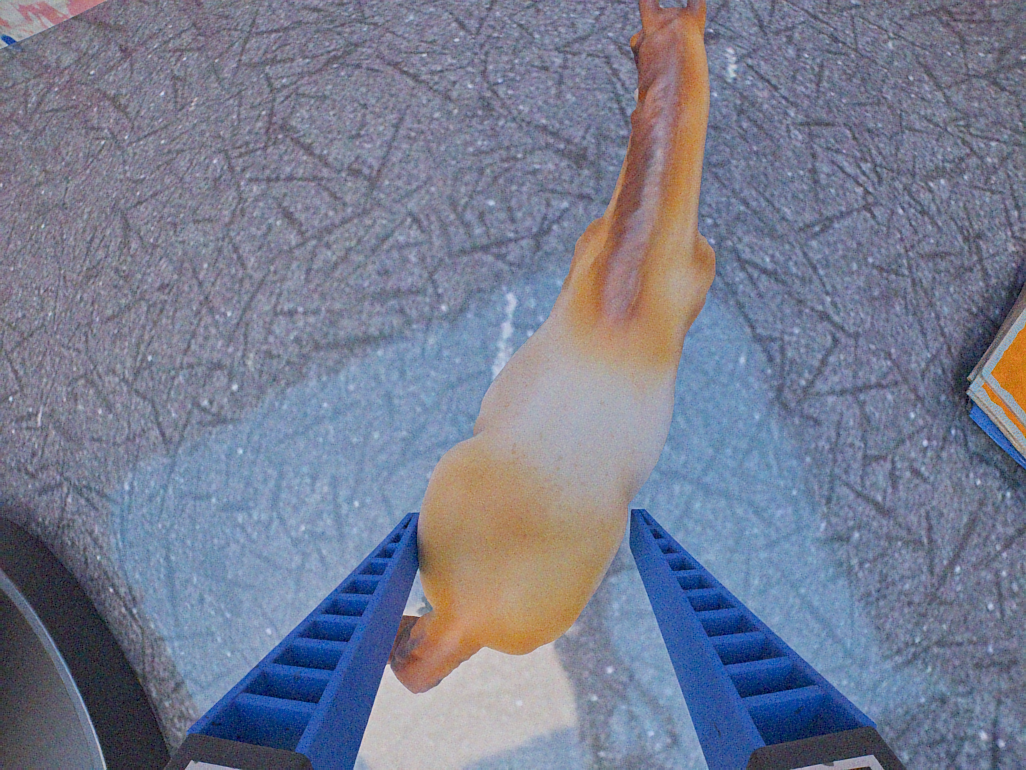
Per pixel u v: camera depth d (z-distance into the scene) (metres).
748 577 0.228
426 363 0.258
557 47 0.289
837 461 0.234
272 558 0.246
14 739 0.231
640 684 0.223
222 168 0.292
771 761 0.054
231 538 0.250
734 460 0.239
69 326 0.283
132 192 0.297
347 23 0.308
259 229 0.281
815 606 0.223
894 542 0.224
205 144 0.298
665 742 0.216
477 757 0.222
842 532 0.228
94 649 0.225
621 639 0.228
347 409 0.257
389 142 0.284
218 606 0.243
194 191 0.291
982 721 0.202
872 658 0.214
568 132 0.277
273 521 0.250
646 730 0.218
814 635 0.220
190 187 0.292
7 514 0.263
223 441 0.259
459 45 0.295
